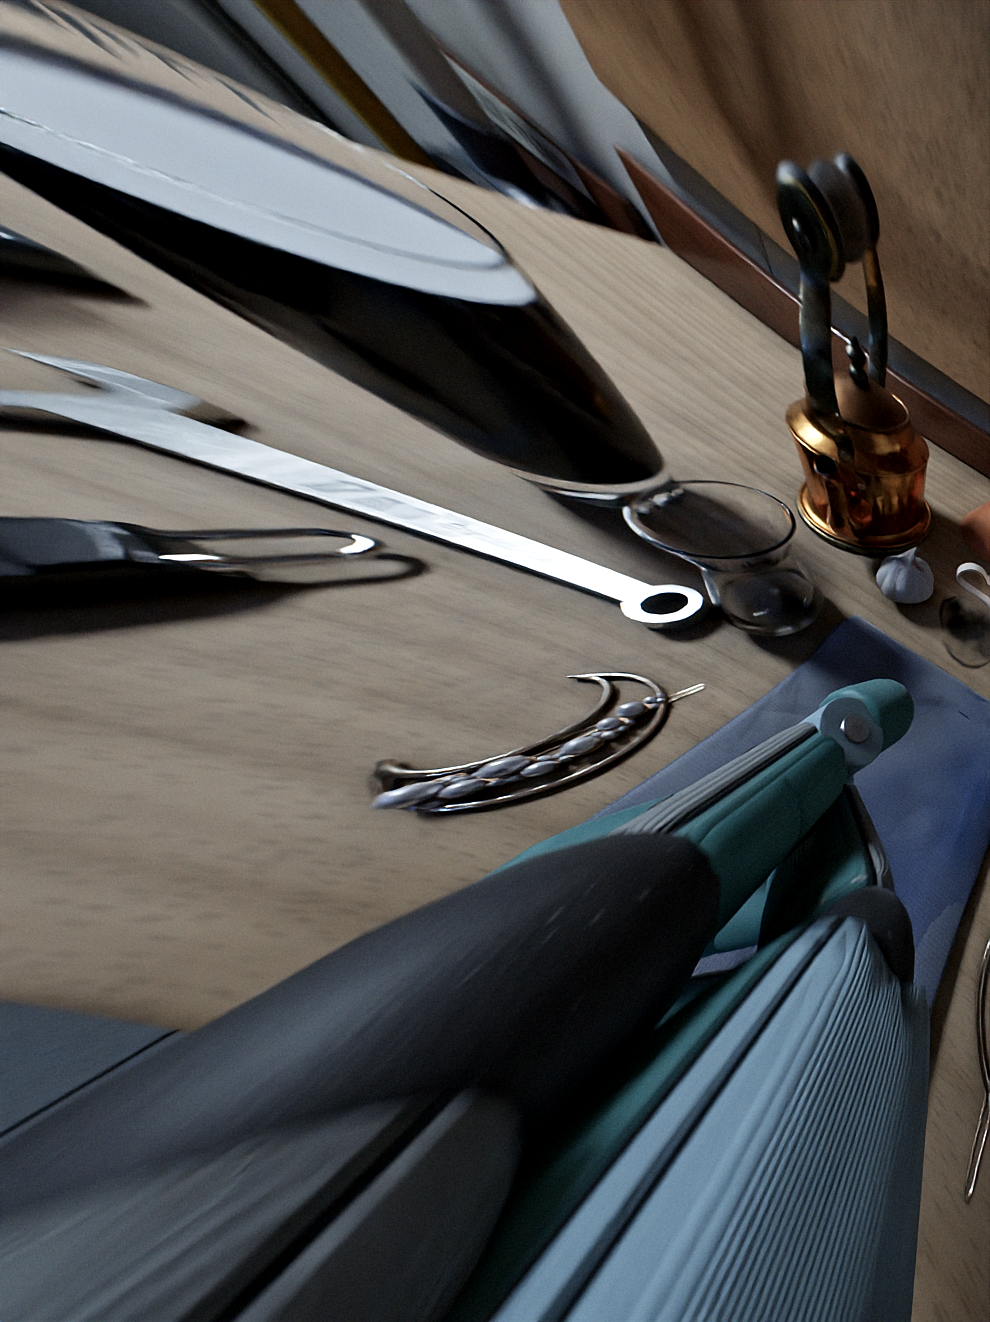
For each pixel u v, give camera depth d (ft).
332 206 0.570
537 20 1.334
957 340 1.141
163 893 0.461
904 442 0.806
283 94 2.028
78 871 0.465
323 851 0.479
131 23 2.303
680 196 1.404
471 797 0.509
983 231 0.961
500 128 1.577
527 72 1.446
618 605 0.673
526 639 0.612
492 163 1.502
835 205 0.546
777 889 0.164
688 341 1.230
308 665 0.557
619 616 0.662
